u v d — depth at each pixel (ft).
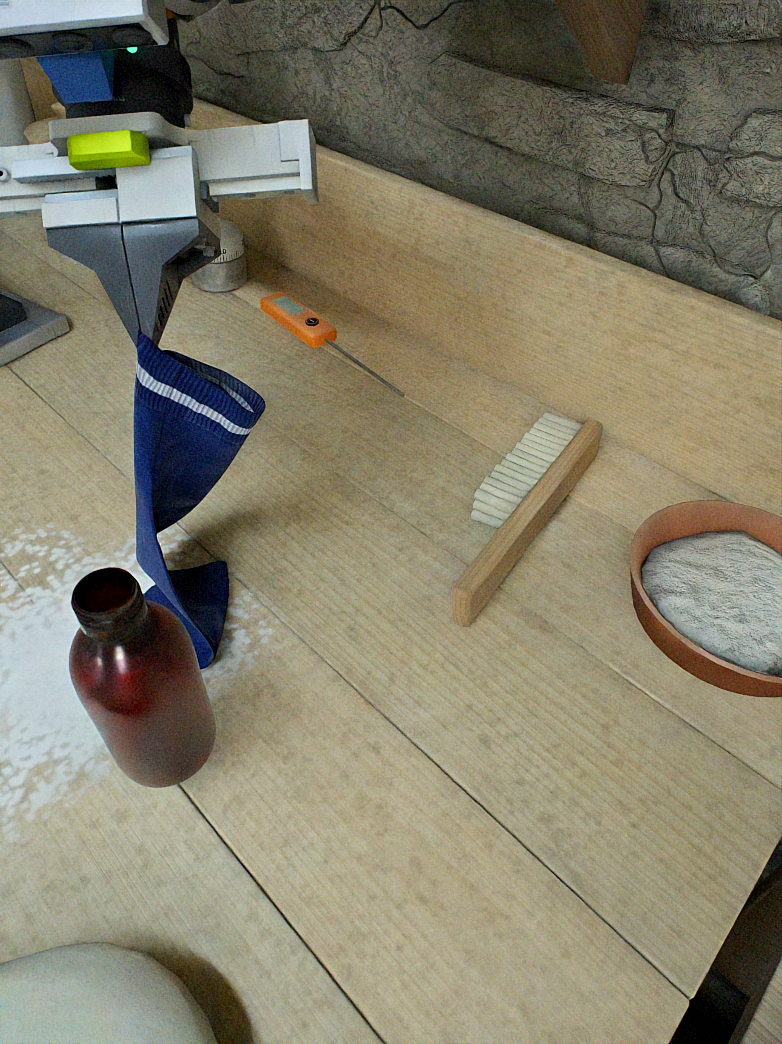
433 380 2.112
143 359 1.120
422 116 2.011
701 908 1.086
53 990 0.846
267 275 2.573
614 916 1.074
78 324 2.282
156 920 1.051
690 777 1.238
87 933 1.036
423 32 1.870
